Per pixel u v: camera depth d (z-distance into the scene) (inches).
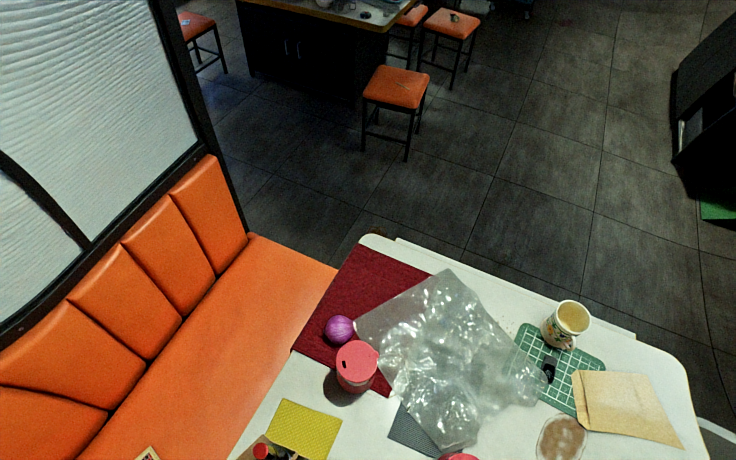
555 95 114.44
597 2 156.20
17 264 30.84
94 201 35.48
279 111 107.17
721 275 78.40
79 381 38.43
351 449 33.39
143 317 44.54
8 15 25.53
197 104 41.99
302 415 34.93
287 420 34.64
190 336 50.93
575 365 37.78
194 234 49.21
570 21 145.09
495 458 32.95
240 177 92.26
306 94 111.96
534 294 44.66
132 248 40.15
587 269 78.80
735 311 73.80
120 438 43.08
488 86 115.96
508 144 100.80
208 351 49.69
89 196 34.76
